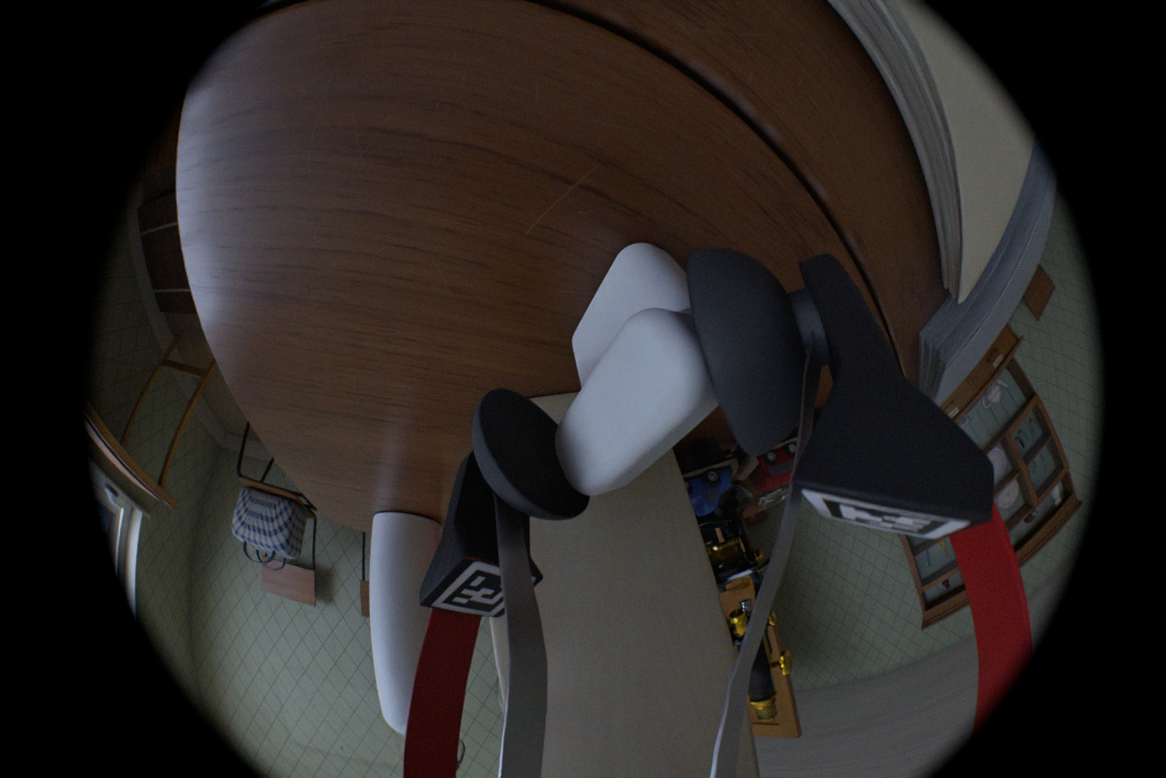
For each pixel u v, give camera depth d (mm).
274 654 412
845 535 1515
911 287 117
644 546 91
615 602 79
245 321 59
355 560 1085
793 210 79
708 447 197
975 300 103
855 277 107
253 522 570
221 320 51
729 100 52
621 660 66
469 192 63
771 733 602
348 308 76
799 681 1266
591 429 62
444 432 140
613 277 85
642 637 71
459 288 85
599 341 86
